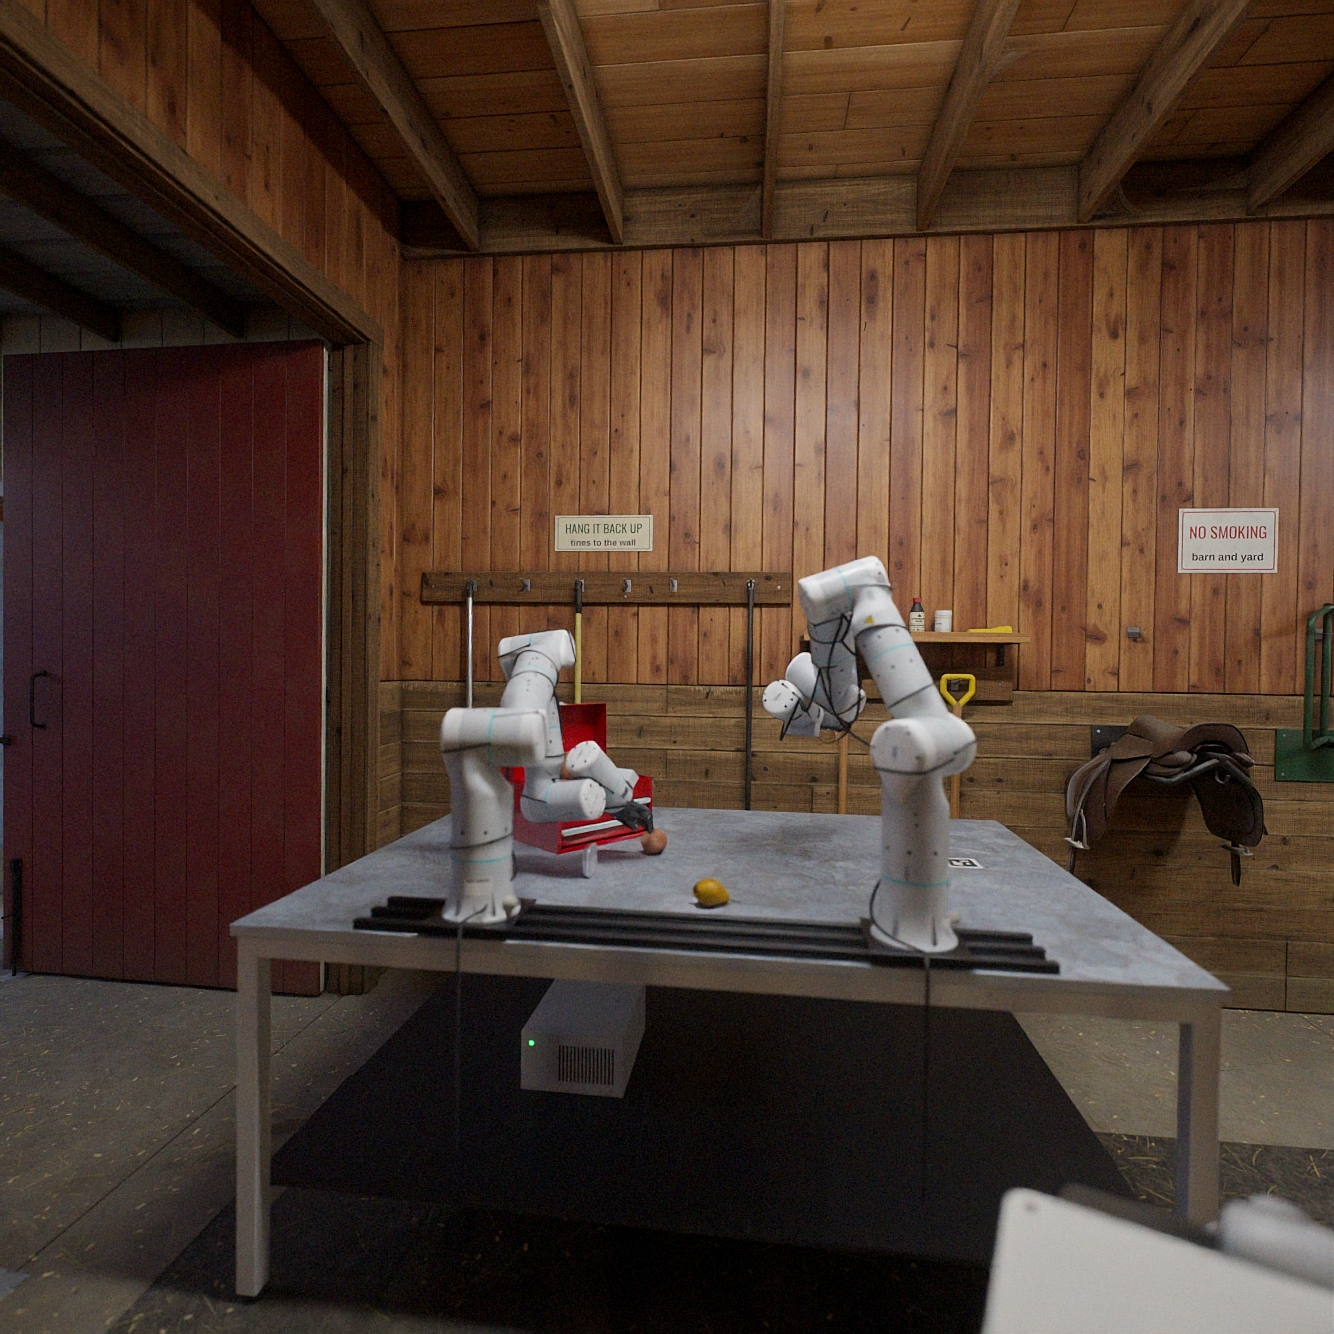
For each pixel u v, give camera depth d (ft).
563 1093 6.149
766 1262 5.384
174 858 9.573
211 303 9.996
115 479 9.625
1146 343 9.363
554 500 10.192
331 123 8.524
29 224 8.651
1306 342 9.167
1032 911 5.369
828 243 9.792
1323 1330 1.773
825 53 7.632
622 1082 6.092
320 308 8.419
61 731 9.785
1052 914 5.312
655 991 8.027
